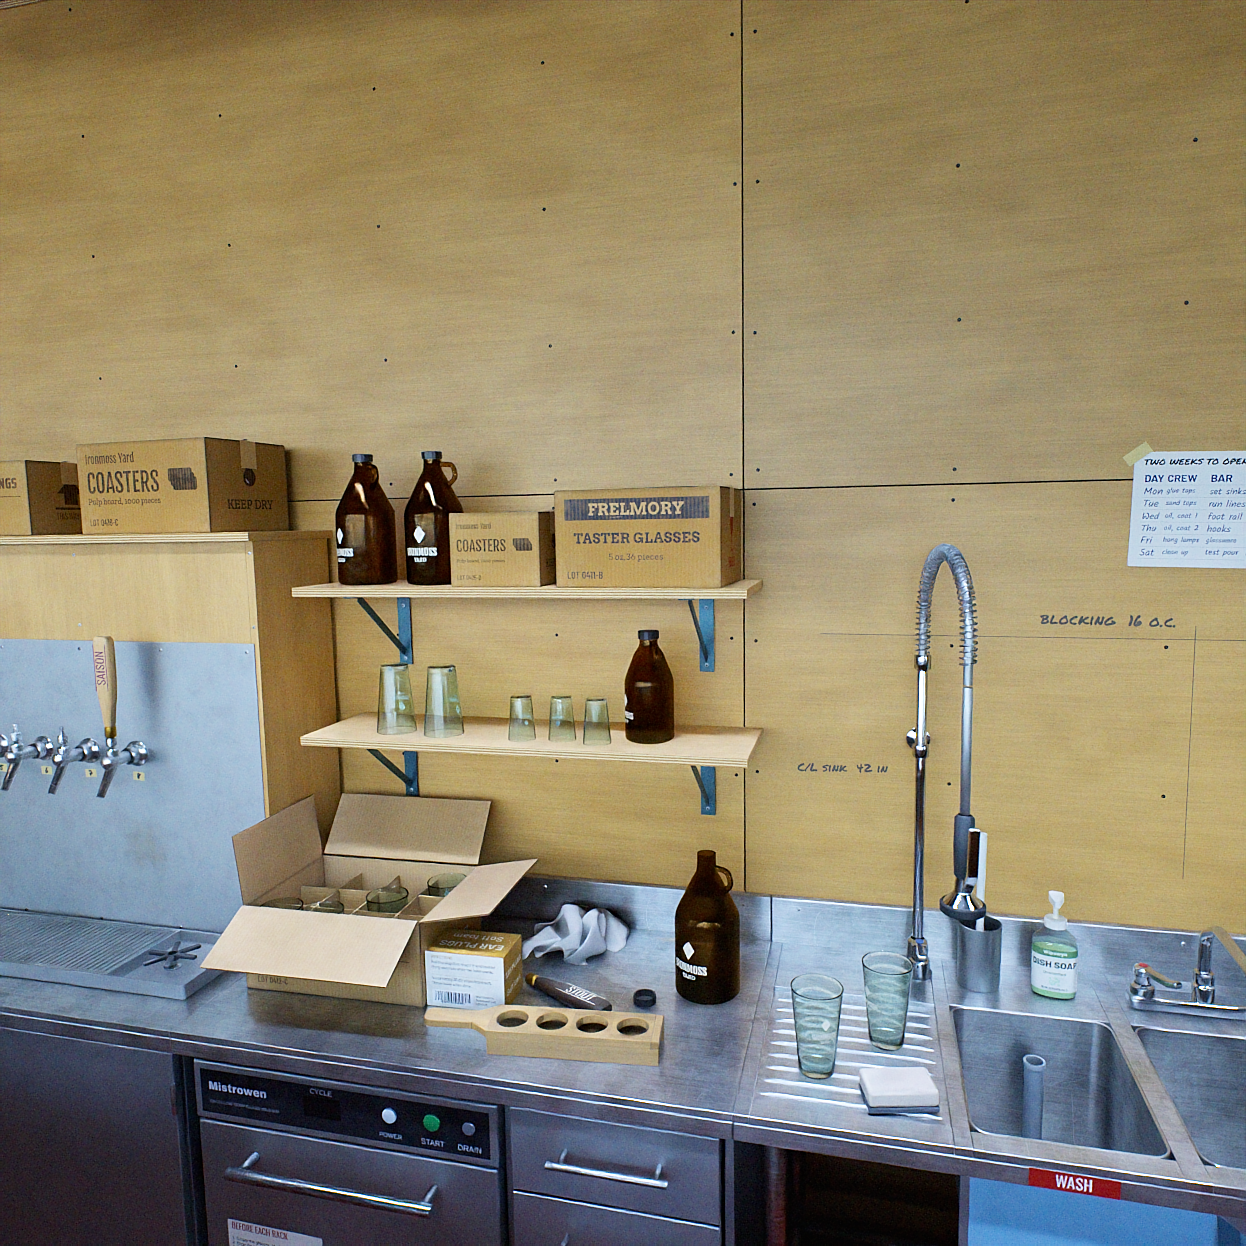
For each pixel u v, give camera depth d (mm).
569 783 2089
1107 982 1786
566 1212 1511
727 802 2000
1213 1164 1285
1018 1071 1691
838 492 1868
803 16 1785
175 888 2031
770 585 1924
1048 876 1847
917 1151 1343
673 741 1851
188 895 2024
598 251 1938
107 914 2088
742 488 1916
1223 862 1763
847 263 1815
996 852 1868
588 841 2093
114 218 2227
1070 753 1811
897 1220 2007
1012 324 1752
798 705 1937
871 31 1758
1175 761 1765
